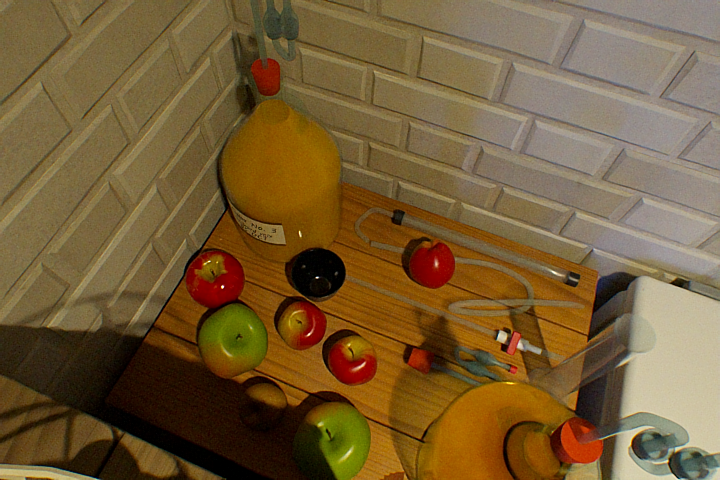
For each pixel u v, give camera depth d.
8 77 0.414
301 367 0.718
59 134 0.485
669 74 0.529
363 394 0.702
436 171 0.801
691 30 0.482
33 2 0.412
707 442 0.636
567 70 0.569
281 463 0.656
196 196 0.778
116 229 0.625
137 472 0.332
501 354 0.737
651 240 0.741
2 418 0.346
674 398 0.662
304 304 0.701
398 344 0.740
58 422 0.345
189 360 0.718
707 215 0.666
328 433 0.605
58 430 0.343
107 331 0.676
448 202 0.855
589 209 0.736
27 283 0.514
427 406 0.697
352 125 0.788
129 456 0.336
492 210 0.831
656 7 0.477
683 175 0.623
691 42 0.494
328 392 0.702
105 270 0.624
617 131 0.607
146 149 0.619
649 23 0.492
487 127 0.683
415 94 0.684
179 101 0.650
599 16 0.508
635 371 0.680
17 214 0.471
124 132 0.575
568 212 0.767
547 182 0.724
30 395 0.354
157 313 0.787
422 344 0.741
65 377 0.625
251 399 0.641
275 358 0.723
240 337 0.658
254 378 0.708
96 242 0.592
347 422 0.615
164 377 0.705
